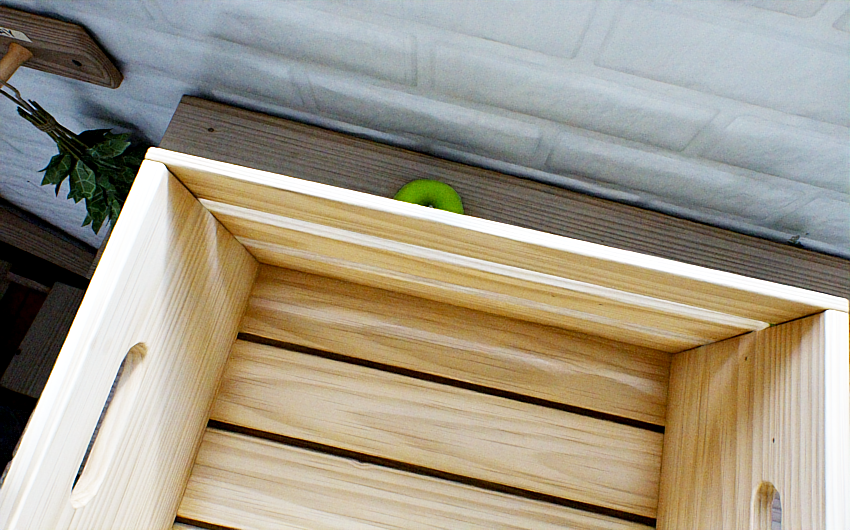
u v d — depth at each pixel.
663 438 0.453
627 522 0.432
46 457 0.253
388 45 0.399
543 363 0.466
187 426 0.399
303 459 0.432
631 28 0.328
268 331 0.461
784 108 0.360
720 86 0.356
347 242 0.364
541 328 0.474
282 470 0.429
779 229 0.518
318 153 0.523
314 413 0.443
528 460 0.442
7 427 1.791
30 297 1.946
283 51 0.439
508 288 0.387
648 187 0.499
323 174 0.517
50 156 0.858
